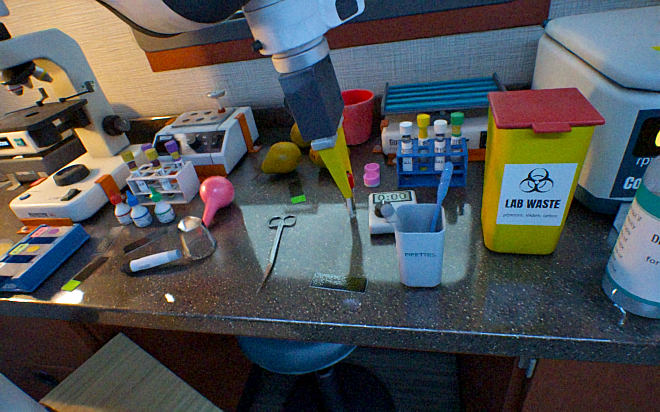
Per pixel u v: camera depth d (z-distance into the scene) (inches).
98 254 23.87
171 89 37.95
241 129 32.00
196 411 21.15
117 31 35.21
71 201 26.46
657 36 17.98
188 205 27.27
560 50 22.06
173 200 27.95
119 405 22.19
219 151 29.26
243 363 47.94
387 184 25.36
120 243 24.52
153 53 35.67
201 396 21.88
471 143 26.21
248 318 17.58
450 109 25.22
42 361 29.55
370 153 29.57
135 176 27.14
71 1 34.23
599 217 19.42
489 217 17.53
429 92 27.43
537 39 29.07
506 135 14.58
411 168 24.32
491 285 16.88
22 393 15.23
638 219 13.00
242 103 37.41
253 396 50.62
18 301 21.25
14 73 24.81
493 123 15.57
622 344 13.78
